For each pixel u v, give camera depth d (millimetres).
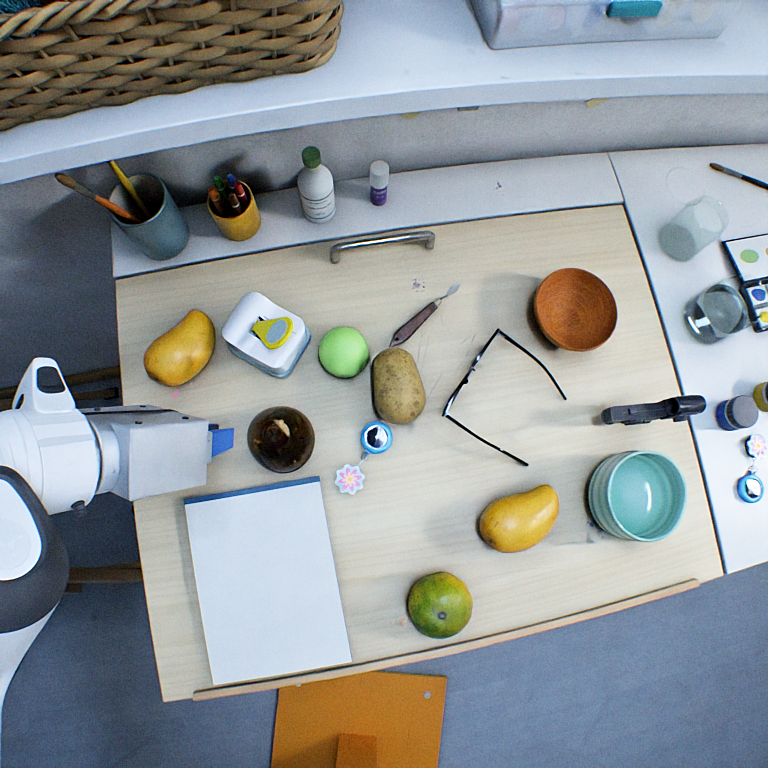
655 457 640
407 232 749
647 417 640
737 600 1410
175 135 318
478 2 342
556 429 703
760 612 1405
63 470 363
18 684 1255
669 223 780
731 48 351
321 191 665
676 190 794
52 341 1129
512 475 687
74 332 1110
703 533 685
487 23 338
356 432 687
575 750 1305
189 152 645
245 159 686
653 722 1329
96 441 403
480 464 688
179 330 646
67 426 377
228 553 637
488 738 1303
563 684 1341
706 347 741
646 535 634
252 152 675
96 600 1316
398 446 687
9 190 623
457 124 699
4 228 696
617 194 784
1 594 265
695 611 1398
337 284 727
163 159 646
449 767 1282
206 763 1249
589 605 658
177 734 1260
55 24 230
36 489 346
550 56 335
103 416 438
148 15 245
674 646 1375
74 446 373
